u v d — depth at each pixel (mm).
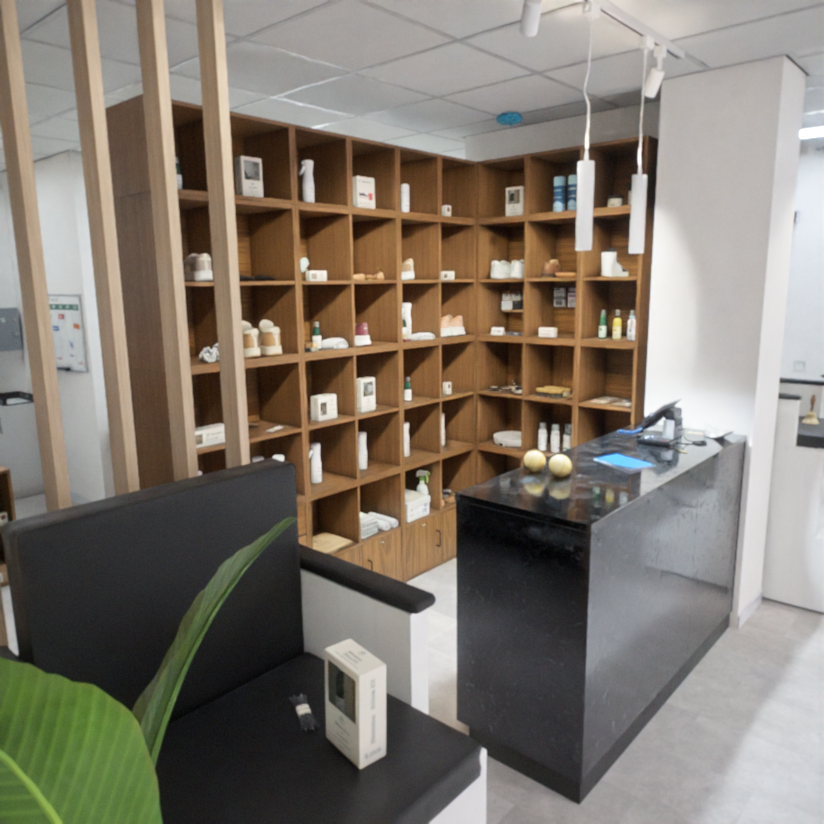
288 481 1452
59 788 648
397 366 3784
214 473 1382
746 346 3231
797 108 3202
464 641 2540
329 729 1213
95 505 1191
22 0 2280
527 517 2269
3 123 1214
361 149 3579
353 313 3477
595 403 3864
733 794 2350
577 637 2209
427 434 4196
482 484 2551
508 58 2944
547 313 4211
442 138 4565
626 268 3924
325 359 3661
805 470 3538
